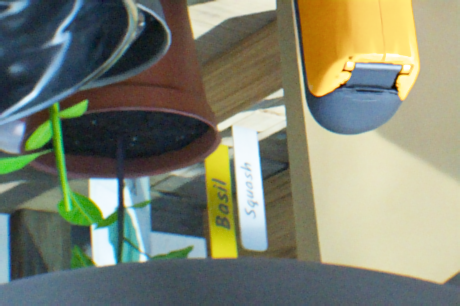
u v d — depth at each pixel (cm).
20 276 92.6
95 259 77.8
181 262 5.8
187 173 80.1
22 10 42.1
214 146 64.0
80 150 64.3
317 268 5.8
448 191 54.5
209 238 97.7
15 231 94.3
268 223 93.2
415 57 42.1
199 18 70.7
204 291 5.4
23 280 5.8
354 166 54.1
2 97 41.1
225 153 76.7
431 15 58.1
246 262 5.8
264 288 5.5
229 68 74.0
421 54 57.1
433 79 56.7
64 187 49.3
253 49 72.7
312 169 53.7
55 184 90.9
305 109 54.9
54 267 94.2
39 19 41.7
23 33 41.8
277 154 90.8
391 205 53.7
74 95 58.8
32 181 89.9
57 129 50.2
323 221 52.8
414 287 5.8
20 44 41.7
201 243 149.5
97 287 5.5
